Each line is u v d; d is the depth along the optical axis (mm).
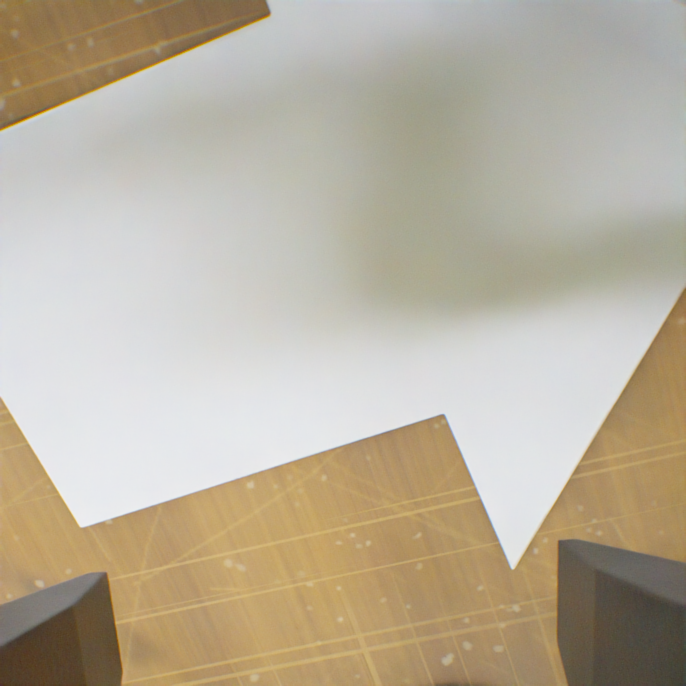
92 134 210
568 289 215
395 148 206
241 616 260
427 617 255
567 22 194
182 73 204
